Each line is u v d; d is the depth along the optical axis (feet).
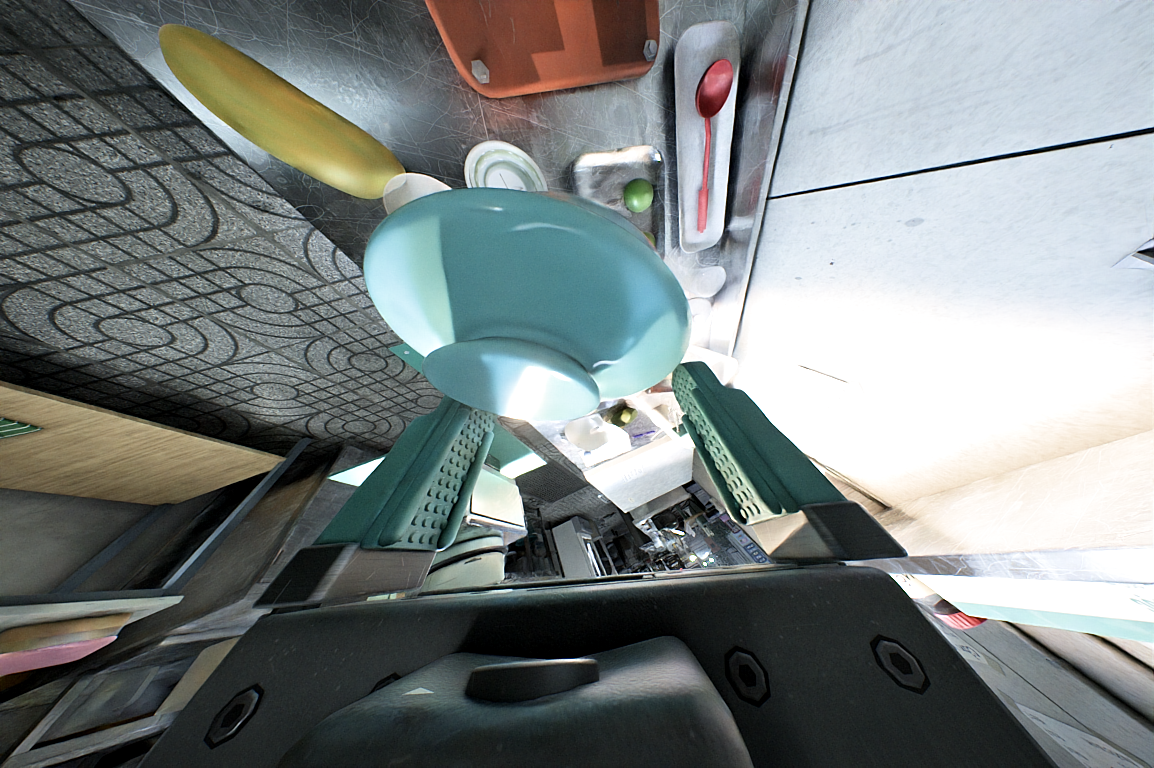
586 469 3.088
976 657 1.820
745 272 1.524
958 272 0.896
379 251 0.190
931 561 0.756
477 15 0.677
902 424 1.350
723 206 1.349
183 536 3.128
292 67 0.651
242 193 2.203
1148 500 0.485
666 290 0.202
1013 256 0.786
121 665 2.103
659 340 0.247
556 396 0.243
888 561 0.914
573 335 0.226
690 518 5.717
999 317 0.876
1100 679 1.238
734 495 0.226
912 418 1.292
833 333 1.387
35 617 1.694
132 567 2.900
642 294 0.200
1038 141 0.660
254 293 2.660
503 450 2.183
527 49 0.747
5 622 1.632
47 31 1.533
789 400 1.962
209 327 2.706
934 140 0.789
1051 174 0.670
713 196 1.317
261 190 2.231
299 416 3.738
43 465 2.514
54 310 2.244
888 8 0.731
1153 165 0.571
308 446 4.134
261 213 2.318
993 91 0.673
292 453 3.644
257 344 2.964
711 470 0.255
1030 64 0.618
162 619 2.288
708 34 0.889
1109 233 0.650
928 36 0.705
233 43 0.603
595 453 2.864
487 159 0.881
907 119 0.808
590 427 2.323
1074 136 0.622
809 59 0.910
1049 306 0.782
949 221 0.851
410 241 0.177
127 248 2.169
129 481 2.922
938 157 0.800
